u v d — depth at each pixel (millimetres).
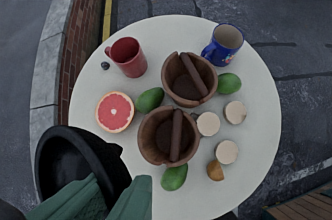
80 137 91
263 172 351
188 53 313
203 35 428
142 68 397
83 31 1304
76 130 99
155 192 376
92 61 456
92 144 92
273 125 366
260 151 361
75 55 1173
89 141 93
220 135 381
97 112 381
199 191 365
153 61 431
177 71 370
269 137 363
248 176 355
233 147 351
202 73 361
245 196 347
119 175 91
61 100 968
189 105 301
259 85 387
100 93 434
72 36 1119
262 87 385
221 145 355
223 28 339
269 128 367
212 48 329
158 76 422
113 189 79
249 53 404
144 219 53
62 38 950
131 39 352
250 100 385
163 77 294
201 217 352
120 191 83
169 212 363
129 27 460
